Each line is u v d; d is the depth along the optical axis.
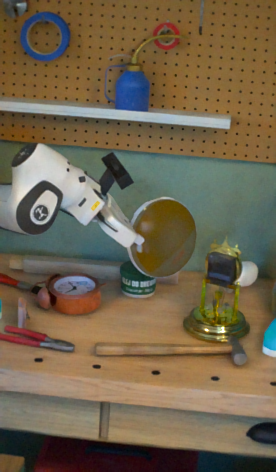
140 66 2.378
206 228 2.579
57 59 2.453
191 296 2.476
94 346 2.211
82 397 2.095
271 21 2.363
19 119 2.514
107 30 2.415
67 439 2.655
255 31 2.375
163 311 2.391
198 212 2.567
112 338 2.251
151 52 2.421
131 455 2.585
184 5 2.374
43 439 2.847
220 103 2.444
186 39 2.401
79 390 2.090
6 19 2.433
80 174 2.156
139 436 2.176
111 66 2.392
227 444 2.159
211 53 2.405
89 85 2.466
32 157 2.093
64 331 2.269
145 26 2.401
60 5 2.407
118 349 2.165
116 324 2.315
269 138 2.459
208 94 2.440
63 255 2.648
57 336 2.245
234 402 2.059
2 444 2.869
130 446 2.644
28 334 2.228
